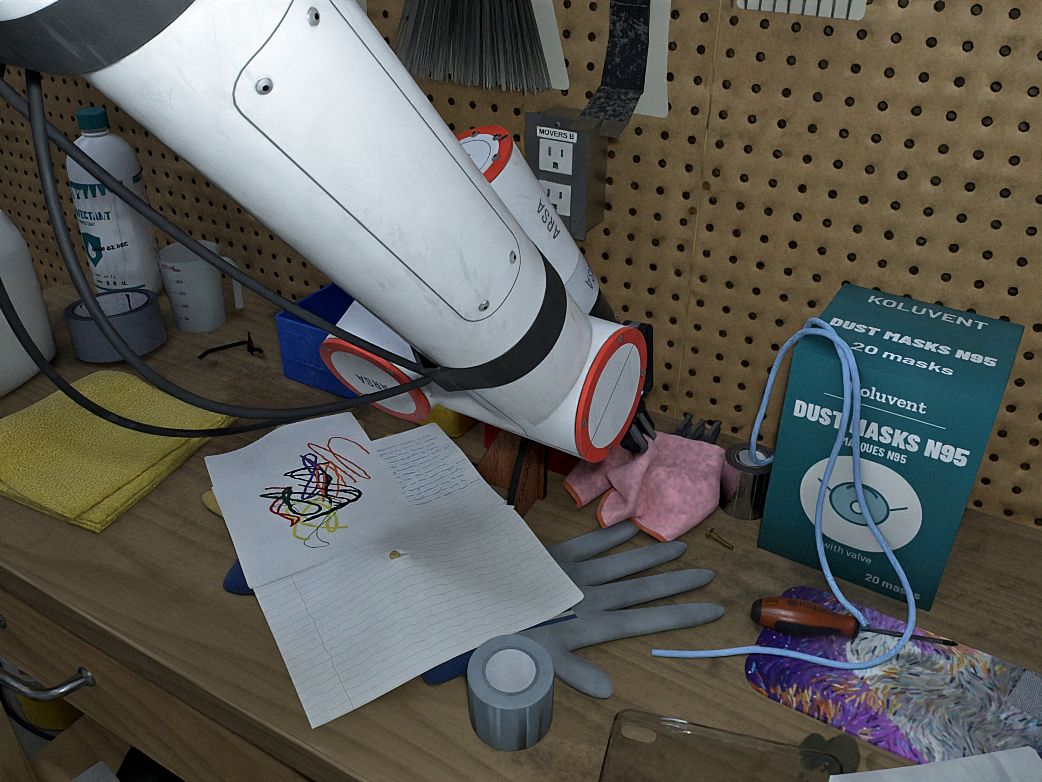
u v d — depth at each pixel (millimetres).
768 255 796
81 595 694
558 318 433
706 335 865
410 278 345
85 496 776
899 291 750
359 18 277
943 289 730
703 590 704
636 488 739
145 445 841
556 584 684
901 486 650
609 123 730
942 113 672
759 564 730
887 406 629
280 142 267
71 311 997
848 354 627
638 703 611
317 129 270
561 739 586
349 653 634
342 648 637
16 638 825
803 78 713
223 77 242
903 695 612
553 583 685
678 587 693
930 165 693
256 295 1153
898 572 668
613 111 738
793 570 724
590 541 733
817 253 772
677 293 860
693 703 611
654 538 757
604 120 734
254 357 1016
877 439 644
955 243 709
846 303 711
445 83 888
